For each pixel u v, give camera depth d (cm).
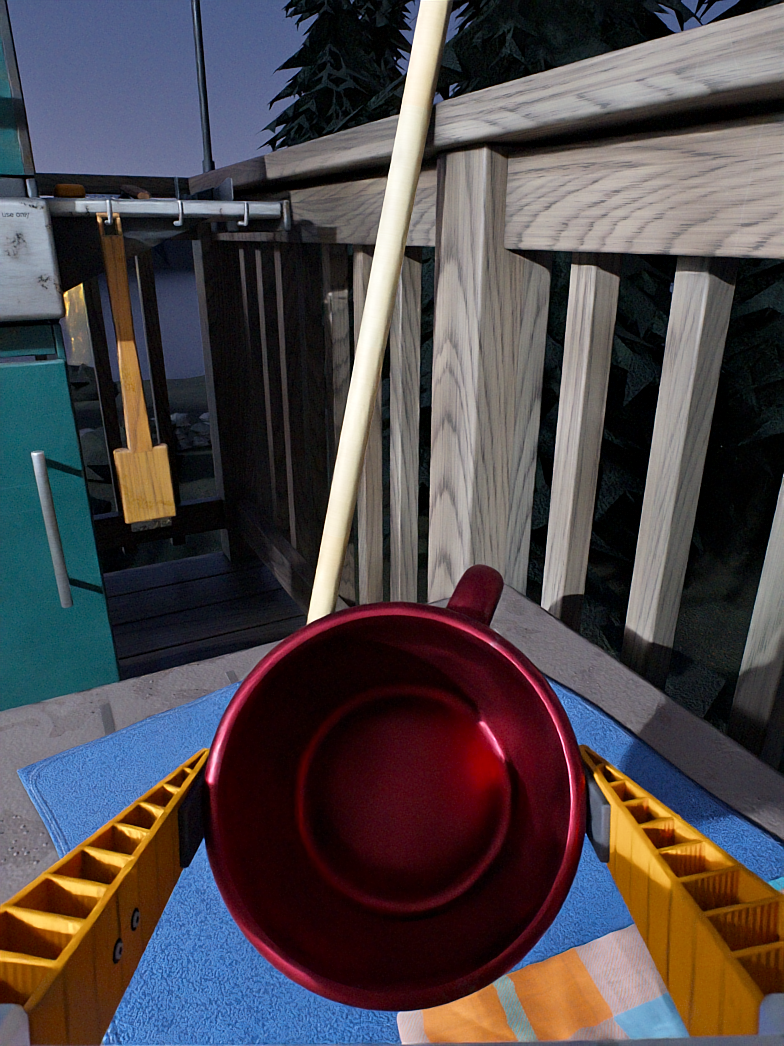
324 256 116.1
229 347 172.7
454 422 76.9
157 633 157.9
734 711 57.9
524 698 17.7
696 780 40.7
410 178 66.7
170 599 172.7
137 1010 28.1
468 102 61.6
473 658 18.8
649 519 62.6
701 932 10.8
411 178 66.7
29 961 10.0
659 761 41.9
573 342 67.3
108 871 13.0
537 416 77.3
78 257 85.7
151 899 13.5
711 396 57.7
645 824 14.0
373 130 77.4
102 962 11.2
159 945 30.8
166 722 44.9
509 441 76.6
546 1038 26.9
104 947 11.3
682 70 42.4
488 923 17.1
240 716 17.1
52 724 45.0
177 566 189.9
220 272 165.8
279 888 17.8
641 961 29.8
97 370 166.3
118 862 12.9
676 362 57.0
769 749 56.9
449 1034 26.9
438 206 72.2
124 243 87.5
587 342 65.8
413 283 95.9
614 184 54.6
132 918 12.5
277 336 152.7
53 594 90.3
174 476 183.6
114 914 11.7
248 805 18.1
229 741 16.9
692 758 42.4
